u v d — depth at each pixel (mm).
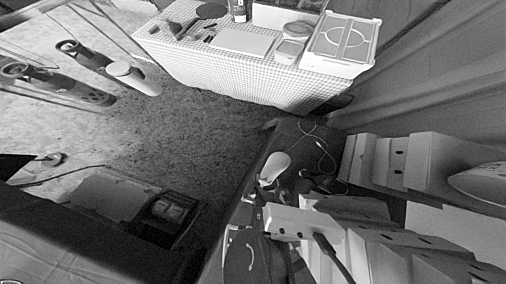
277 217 107
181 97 1447
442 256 215
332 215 315
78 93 1119
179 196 1028
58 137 1256
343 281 247
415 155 312
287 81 764
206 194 1088
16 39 1730
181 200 972
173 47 746
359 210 356
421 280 172
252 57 695
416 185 279
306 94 841
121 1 1872
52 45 1727
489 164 246
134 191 993
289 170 479
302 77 691
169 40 736
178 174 1138
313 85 738
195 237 977
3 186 522
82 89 1124
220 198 1069
